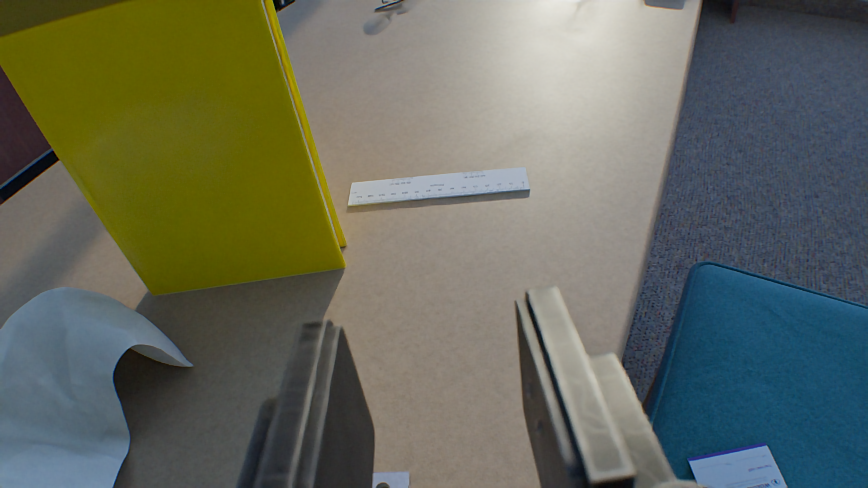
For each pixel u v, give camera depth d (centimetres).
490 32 67.6
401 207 43.8
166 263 37.7
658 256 135.1
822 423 51.5
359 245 41.2
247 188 33.7
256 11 25.9
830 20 227.9
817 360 56.8
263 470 6.3
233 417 31.5
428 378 31.8
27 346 28.7
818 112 173.2
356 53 68.1
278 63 28.0
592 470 5.5
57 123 29.0
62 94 27.8
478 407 30.0
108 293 41.1
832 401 53.0
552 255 37.8
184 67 27.6
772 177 151.3
